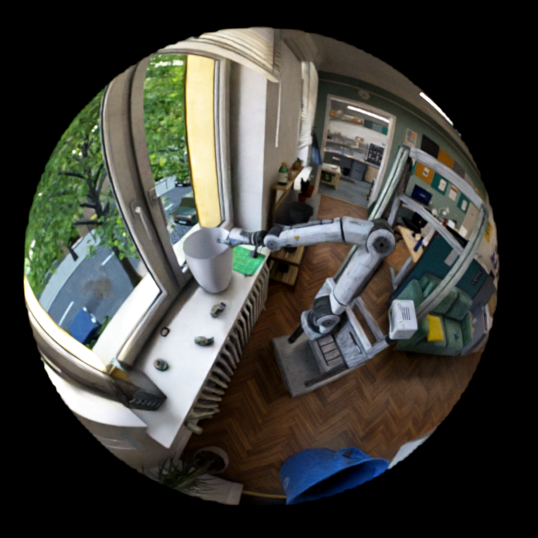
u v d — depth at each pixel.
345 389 1.234
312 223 0.540
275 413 1.121
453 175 0.229
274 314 1.822
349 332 0.733
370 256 0.478
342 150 5.612
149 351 0.704
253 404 1.178
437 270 1.238
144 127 0.378
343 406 1.115
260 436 0.962
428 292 1.203
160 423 0.457
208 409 0.942
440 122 0.989
